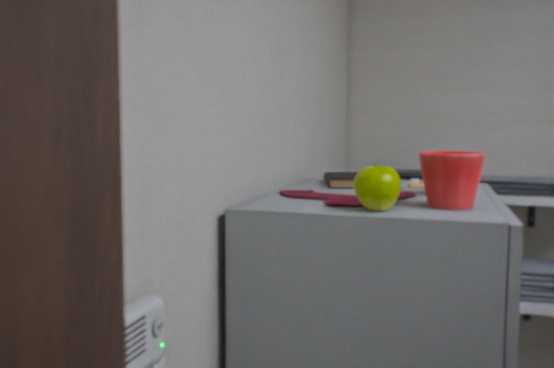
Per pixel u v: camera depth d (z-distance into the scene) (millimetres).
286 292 903
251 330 928
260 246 910
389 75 2137
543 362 2058
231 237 924
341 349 884
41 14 262
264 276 913
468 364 827
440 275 828
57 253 278
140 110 685
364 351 873
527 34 1983
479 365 822
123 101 648
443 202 916
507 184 1793
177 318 800
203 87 865
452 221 817
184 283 819
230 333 940
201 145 864
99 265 311
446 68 2074
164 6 737
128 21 653
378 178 868
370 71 2158
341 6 2011
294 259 895
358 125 2189
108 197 317
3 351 246
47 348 273
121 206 329
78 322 295
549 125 1986
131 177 670
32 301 262
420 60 2099
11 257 249
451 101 2078
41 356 269
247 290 924
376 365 869
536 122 1998
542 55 1974
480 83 2043
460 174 897
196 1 832
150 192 715
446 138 2094
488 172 2060
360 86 2174
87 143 297
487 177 1913
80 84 290
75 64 286
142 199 696
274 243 903
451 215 859
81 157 293
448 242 821
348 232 865
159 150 735
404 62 2117
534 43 1978
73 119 286
